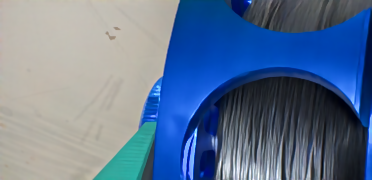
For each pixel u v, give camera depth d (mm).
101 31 265
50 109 292
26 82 287
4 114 300
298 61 156
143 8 255
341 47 155
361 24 156
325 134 166
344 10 183
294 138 168
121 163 174
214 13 164
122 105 282
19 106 296
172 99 160
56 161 309
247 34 161
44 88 287
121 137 292
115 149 296
